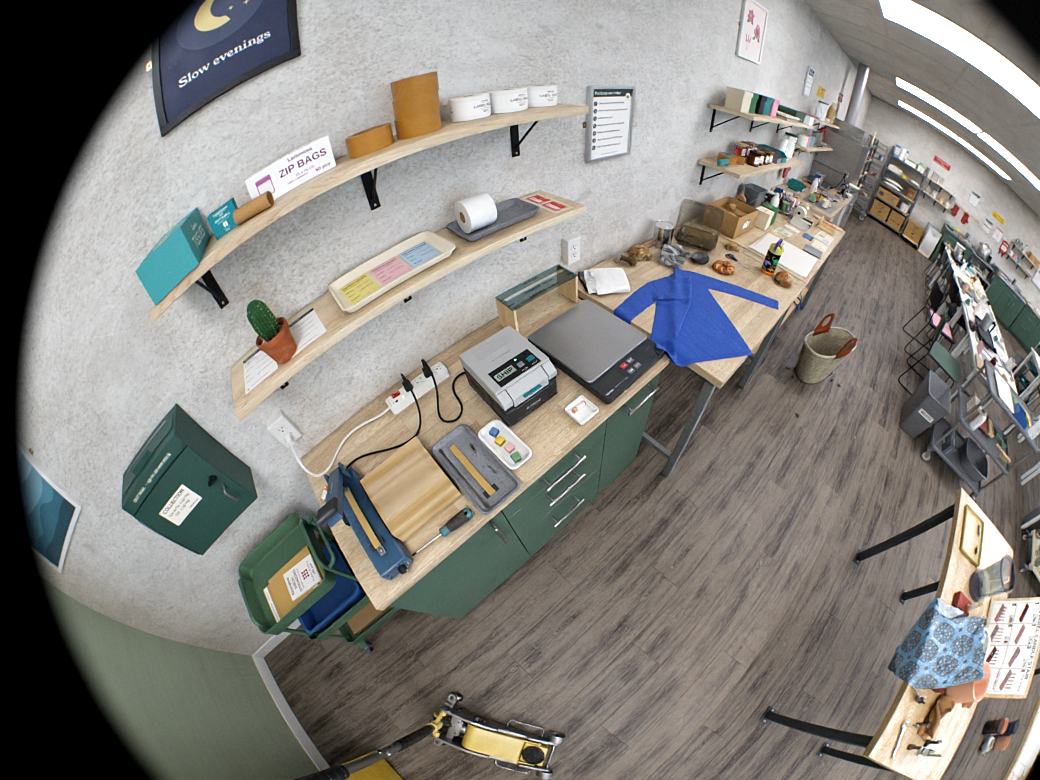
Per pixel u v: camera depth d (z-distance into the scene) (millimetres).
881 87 2438
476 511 883
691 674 1335
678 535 1743
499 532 951
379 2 278
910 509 1774
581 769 1052
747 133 1688
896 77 1541
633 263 1504
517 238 872
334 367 883
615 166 1210
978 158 2363
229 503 629
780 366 2452
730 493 1878
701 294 1431
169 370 422
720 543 1716
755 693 1250
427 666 1299
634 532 1750
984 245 3385
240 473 683
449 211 872
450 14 413
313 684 1107
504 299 1282
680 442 1617
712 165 1512
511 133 816
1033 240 2285
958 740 330
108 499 268
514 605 1518
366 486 827
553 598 1548
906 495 1837
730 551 1690
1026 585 1171
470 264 1060
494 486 917
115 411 280
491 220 848
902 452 2039
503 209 943
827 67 1729
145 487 356
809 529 1744
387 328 964
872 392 2363
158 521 404
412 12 353
